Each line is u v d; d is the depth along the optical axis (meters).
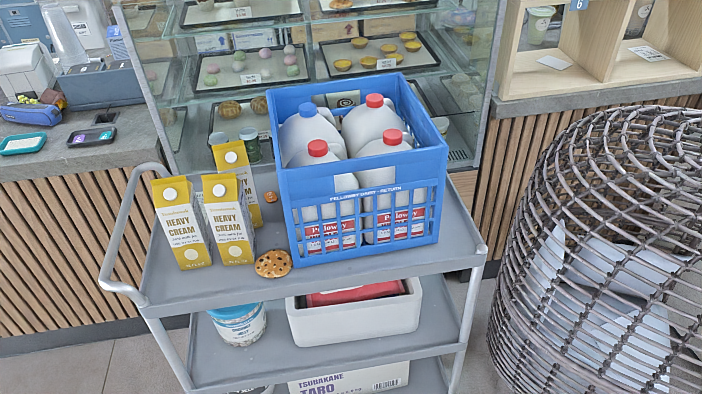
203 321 1.369
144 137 1.376
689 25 1.507
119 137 1.382
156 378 1.780
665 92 1.515
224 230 0.989
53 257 1.581
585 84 1.471
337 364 1.225
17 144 1.351
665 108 1.081
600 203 1.461
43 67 1.585
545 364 1.219
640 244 0.886
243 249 1.031
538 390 1.356
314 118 1.060
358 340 1.301
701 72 1.506
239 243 1.018
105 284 0.924
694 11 1.482
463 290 2.033
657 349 1.382
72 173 1.345
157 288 1.023
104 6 3.251
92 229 1.550
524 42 1.773
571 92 1.472
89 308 1.768
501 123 1.539
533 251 1.089
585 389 1.094
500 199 1.760
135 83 1.477
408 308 1.229
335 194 0.921
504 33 1.371
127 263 1.654
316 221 0.960
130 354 1.862
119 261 1.642
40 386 1.774
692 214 0.846
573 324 1.031
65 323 1.799
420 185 0.950
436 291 1.417
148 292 1.015
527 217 1.101
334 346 1.290
